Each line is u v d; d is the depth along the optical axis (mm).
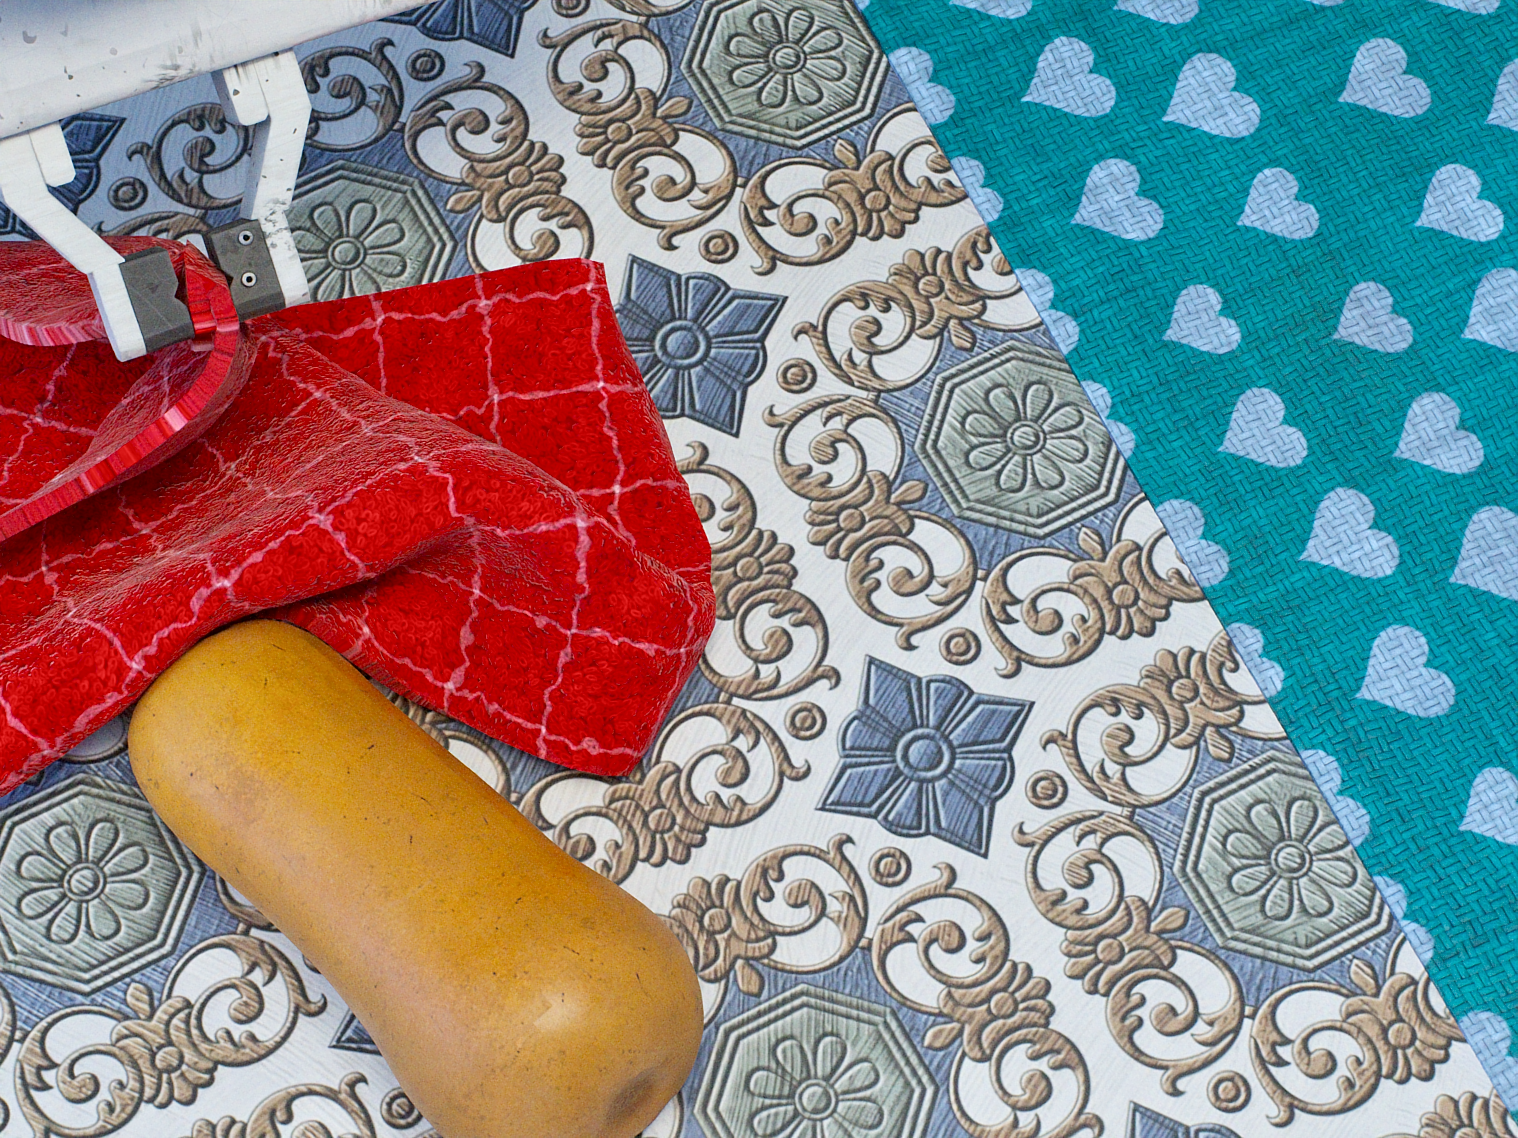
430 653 784
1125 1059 758
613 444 803
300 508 756
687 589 772
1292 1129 752
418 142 850
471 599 779
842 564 805
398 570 784
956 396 823
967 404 822
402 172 847
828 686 793
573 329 812
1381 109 853
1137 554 806
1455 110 853
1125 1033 760
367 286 834
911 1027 761
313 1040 759
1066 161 847
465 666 783
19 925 769
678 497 800
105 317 716
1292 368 824
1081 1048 759
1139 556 806
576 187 845
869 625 799
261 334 811
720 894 773
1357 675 792
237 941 768
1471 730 787
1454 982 763
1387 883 772
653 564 770
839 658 796
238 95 710
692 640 774
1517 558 804
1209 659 796
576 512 761
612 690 771
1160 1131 751
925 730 789
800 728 789
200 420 729
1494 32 862
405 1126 751
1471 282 833
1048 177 845
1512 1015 760
